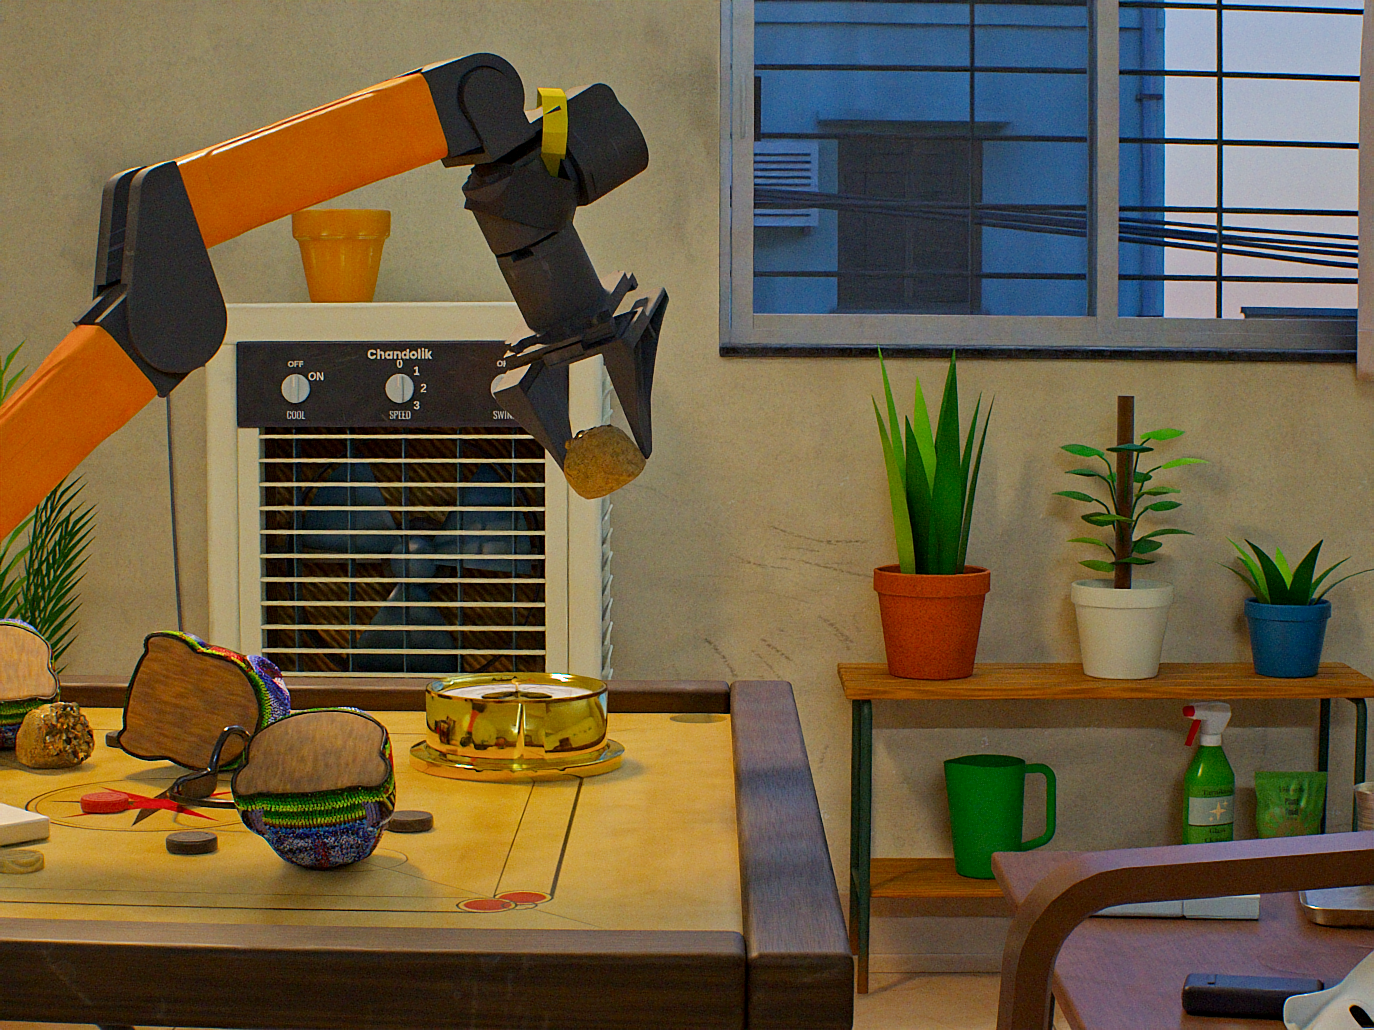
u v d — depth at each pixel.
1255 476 3.695
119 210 1.507
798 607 3.719
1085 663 3.560
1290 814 3.564
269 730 1.371
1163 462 3.695
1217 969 2.077
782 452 3.699
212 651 1.646
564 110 1.605
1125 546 3.545
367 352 3.292
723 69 3.747
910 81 3.760
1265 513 3.700
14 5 3.647
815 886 1.260
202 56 3.653
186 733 1.644
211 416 3.306
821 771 3.741
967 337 3.780
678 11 3.641
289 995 1.131
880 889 3.505
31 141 3.666
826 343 3.783
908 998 3.511
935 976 3.628
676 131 3.657
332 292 3.438
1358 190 3.617
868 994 3.533
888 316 3.783
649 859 1.408
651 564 3.715
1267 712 3.727
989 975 3.631
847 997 1.129
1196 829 3.573
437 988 1.130
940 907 3.748
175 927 1.163
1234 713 3.728
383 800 1.319
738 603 3.719
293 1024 1.132
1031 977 1.470
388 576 3.499
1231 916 2.247
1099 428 3.691
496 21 3.645
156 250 1.460
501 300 3.682
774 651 3.725
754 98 3.780
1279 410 3.686
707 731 1.834
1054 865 2.482
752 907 1.218
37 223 3.677
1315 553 3.476
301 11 3.646
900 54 3.756
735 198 3.769
